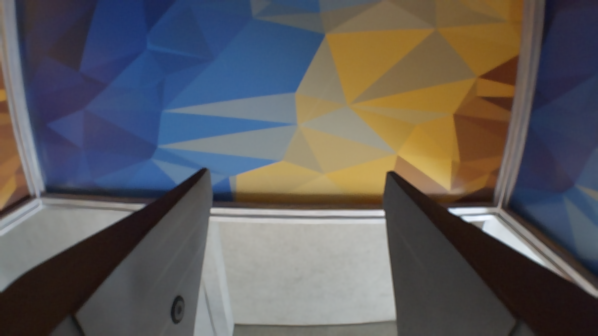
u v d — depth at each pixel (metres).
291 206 0.550
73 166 0.531
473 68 0.469
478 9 0.431
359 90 0.487
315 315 1.093
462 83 0.479
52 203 0.537
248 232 0.945
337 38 0.456
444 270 0.058
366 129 0.511
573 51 0.349
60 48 0.444
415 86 0.483
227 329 0.996
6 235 0.852
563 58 0.373
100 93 0.479
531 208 0.467
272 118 0.503
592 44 0.310
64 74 0.462
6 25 0.395
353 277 1.026
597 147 0.319
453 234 0.059
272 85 0.483
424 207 0.072
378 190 0.552
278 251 0.975
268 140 0.517
